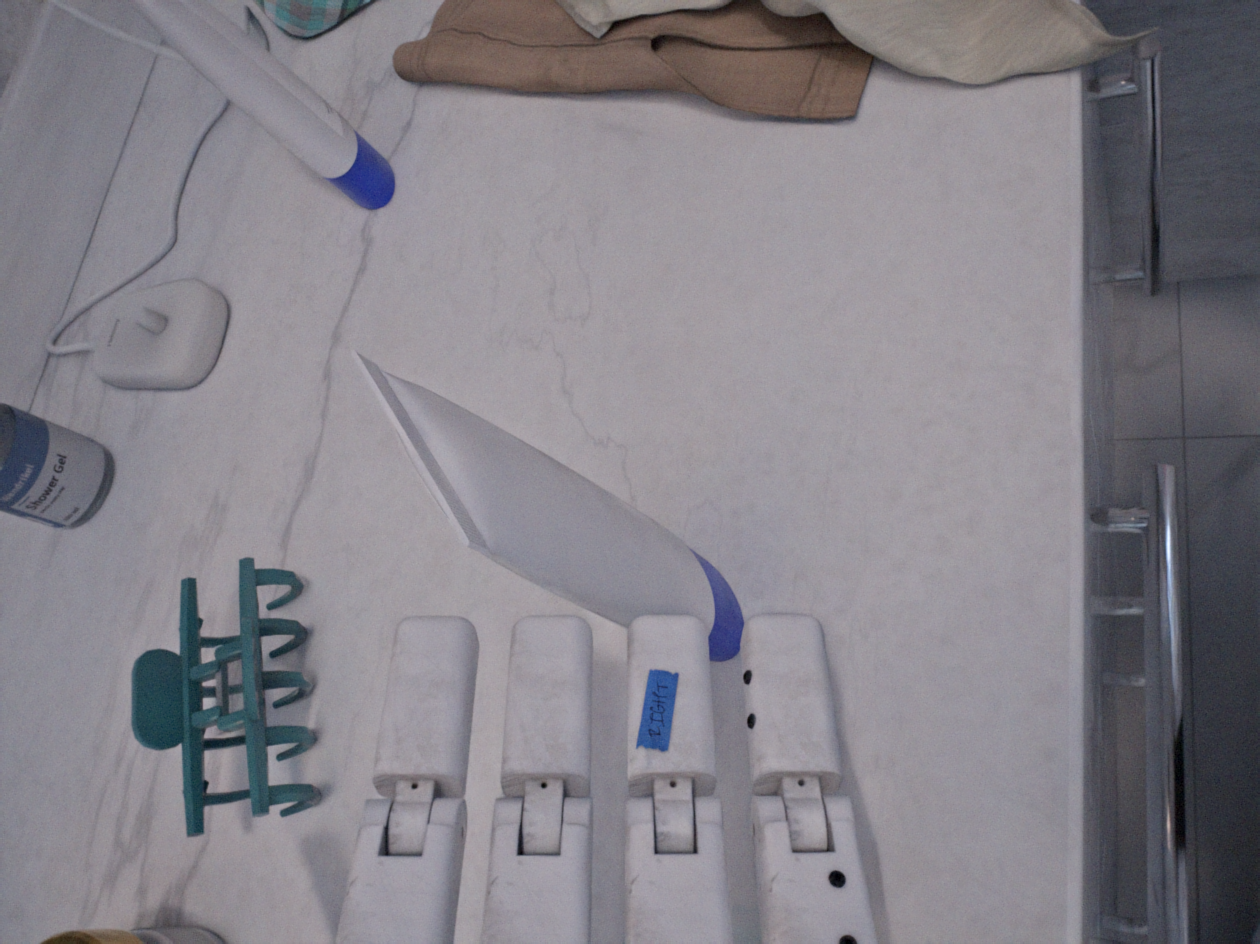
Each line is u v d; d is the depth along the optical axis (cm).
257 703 31.0
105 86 53.2
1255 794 92.0
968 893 23.6
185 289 44.0
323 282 42.3
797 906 13.8
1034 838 23.4
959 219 29.8
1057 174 28.9
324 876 31.9
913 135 31.6
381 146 43.8
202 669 32.9
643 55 35.7
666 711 15.9
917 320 29.3
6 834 39.5
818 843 14.9
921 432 28.1
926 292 29.5
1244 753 93.5
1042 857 23.1
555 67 38.2
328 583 36.2
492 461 19.2
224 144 49.7
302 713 34.7
